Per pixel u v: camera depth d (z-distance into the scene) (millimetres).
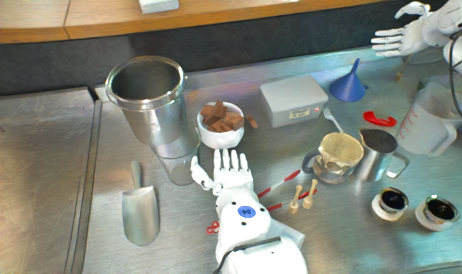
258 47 971
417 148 831
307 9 917
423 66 1080
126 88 825
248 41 946
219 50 945
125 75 807
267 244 417
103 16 830
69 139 873
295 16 920
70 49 836
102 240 663
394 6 980
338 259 633
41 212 713
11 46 802
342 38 1025
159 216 699
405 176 770
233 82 1024
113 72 773
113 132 877
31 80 881
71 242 662
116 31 832
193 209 710
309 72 1065
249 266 368
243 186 558
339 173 706
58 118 928
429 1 1000
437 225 639
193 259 634
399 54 789
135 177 734
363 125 890
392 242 657
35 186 760
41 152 841
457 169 785
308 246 651
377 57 1096
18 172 798
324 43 1023
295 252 398
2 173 797
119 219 695
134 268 623
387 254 641
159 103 717
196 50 926
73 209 716
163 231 675
